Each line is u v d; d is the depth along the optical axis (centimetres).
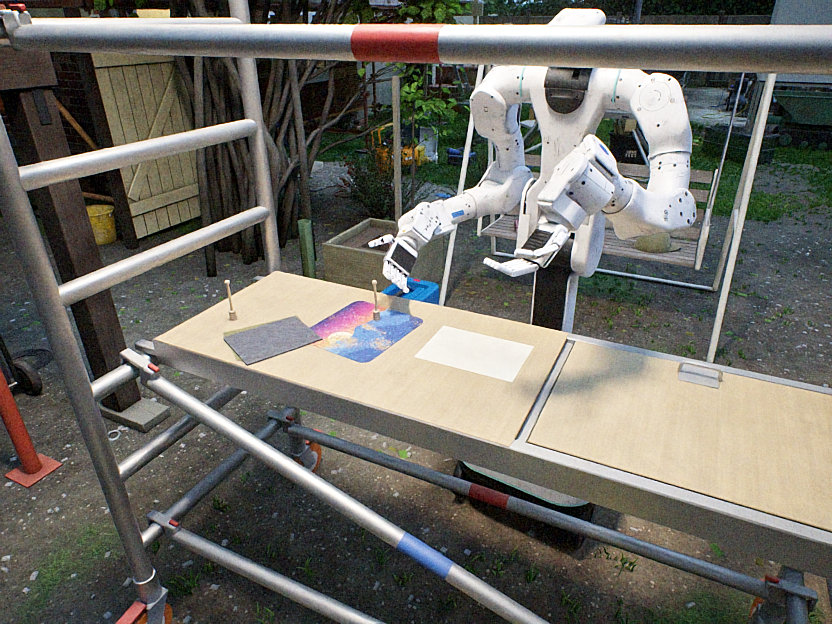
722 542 92.7
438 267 389.4
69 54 527.1
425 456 239.3
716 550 196.2
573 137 145.6
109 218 460.1
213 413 134.5
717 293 379.3
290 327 143.6
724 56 55.2
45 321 118.2
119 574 189.1
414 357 131.7
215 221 438.2
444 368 127.5
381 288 356.5
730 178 643.3
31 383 273.6
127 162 126.3
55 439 250.0
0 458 239.3
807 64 52.9
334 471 231.0
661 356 131.9
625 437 106.4
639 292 381.1
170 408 269.6
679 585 184.7
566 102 141.2
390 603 179.4
